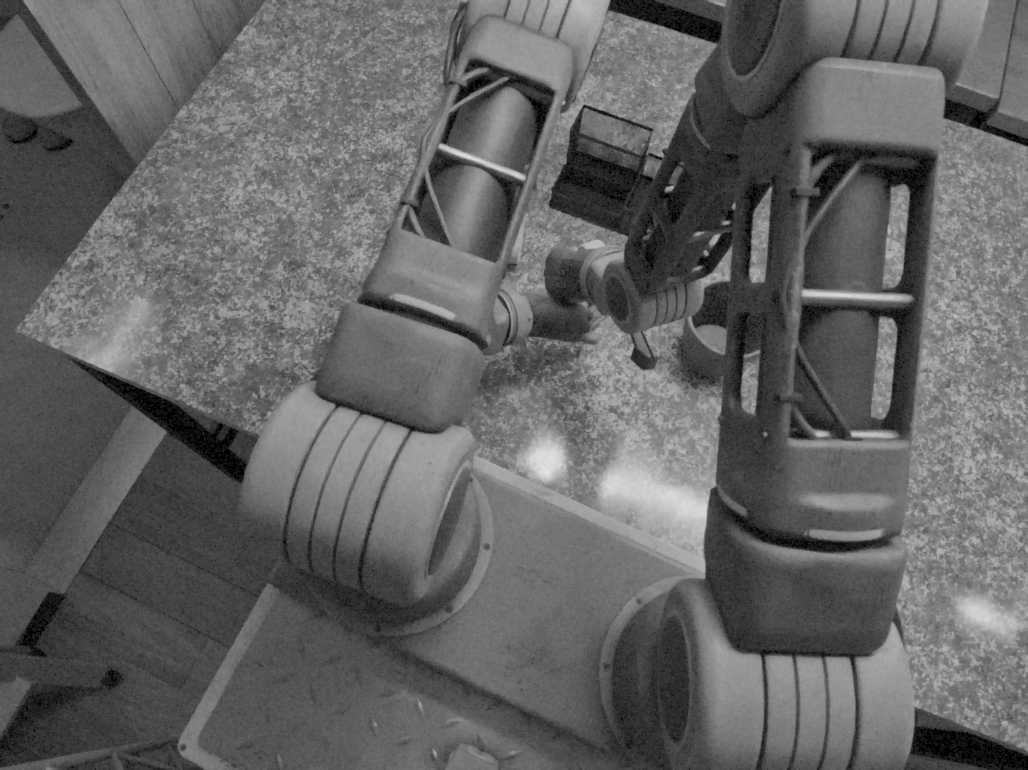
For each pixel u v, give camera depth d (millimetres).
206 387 890
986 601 807
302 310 933
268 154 1028
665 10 1646
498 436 873
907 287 340
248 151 1030
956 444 879
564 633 554
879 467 335
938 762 1455
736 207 377
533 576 570
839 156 319
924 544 831
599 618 559
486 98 472
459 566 493
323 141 1039
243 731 559
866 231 331
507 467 858
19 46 1563
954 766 1452
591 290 713
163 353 907
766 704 350
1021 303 958
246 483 391
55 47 970
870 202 329
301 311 933
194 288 943
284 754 553
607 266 644
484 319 428
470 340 434
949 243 992
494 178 460
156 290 941
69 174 1977
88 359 902
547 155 1036
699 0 1137
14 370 1750
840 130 313
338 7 1143
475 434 873
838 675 352
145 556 1587
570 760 556
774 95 330
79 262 955
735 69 357
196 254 963
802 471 331
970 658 784
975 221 1008
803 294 329
